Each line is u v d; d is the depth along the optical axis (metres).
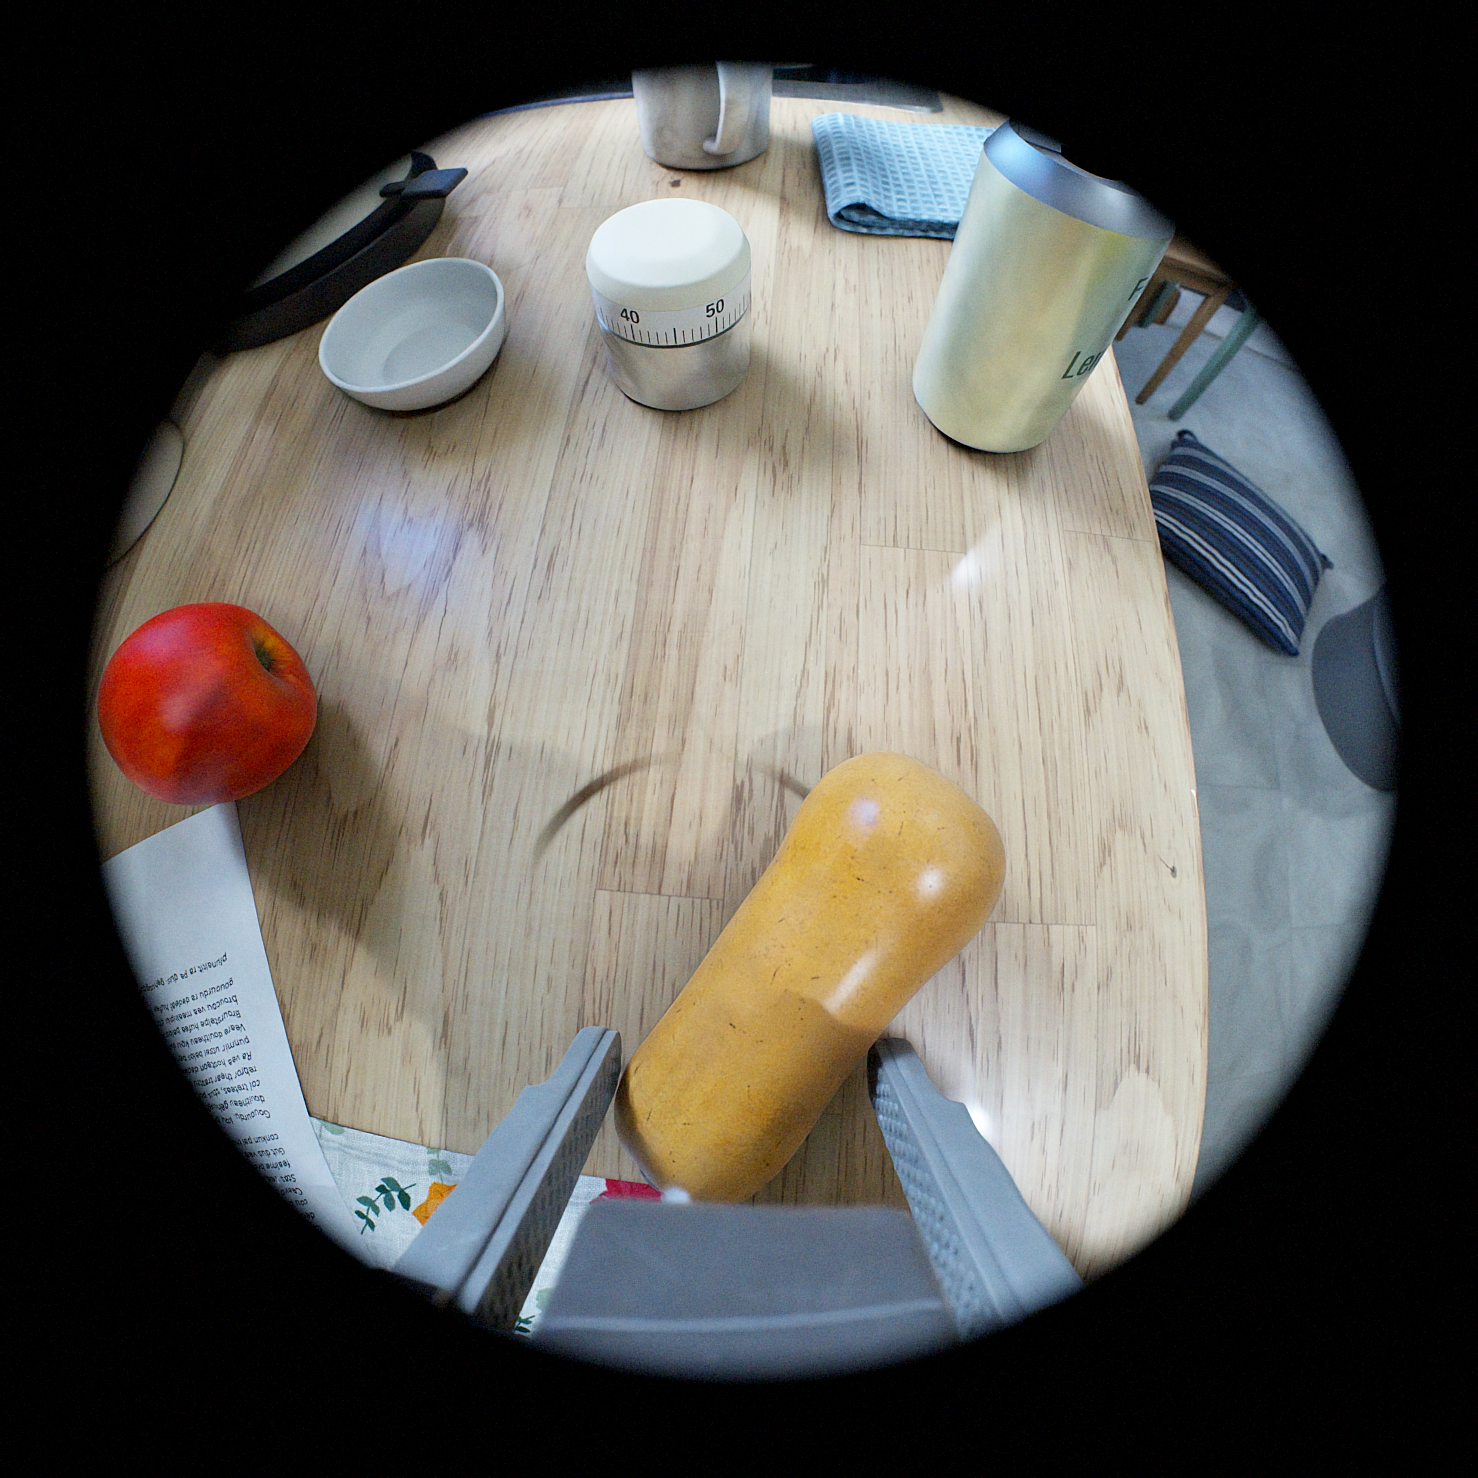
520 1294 0.075
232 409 0.245
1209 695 1.165
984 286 0.168
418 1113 0.166
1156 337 1.466
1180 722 0.201
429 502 0.226
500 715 0.201
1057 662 0.207
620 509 0.224
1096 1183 0.159
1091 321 0.163
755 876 0.187
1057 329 0.167
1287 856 1.068
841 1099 0.168
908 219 0.265
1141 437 1.355
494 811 0.192
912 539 0.221
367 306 0.230
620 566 0.218
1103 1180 0.159
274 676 0.171
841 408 0.239
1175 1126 0.163
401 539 0.221
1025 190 0.135
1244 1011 0.986
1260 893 1.049
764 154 0.296
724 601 0.214
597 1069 0.130
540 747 0.198
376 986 0.176
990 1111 0.167
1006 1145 0.164
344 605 0.213
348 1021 0.173
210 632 0.147
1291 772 1.118
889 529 0.222
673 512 0.224
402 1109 0.166
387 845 0.189
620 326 0.200
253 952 0.177
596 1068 0.130
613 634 0.210
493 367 0.246
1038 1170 0.161
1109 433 0.238
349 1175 0.158
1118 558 0.220
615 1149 0.164
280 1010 0.173
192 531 0.225
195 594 0.216
